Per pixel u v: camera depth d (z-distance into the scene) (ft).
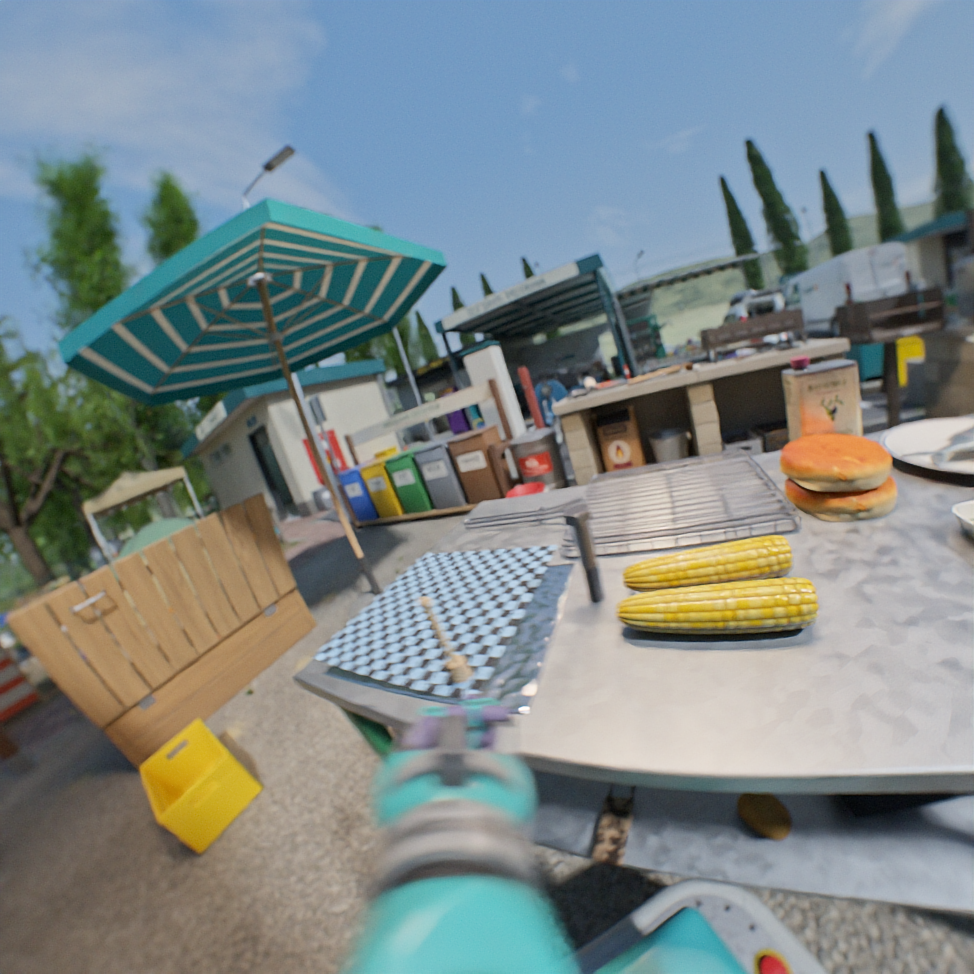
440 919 0.174
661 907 0.986
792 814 1.028
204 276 3.620
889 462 0.958
